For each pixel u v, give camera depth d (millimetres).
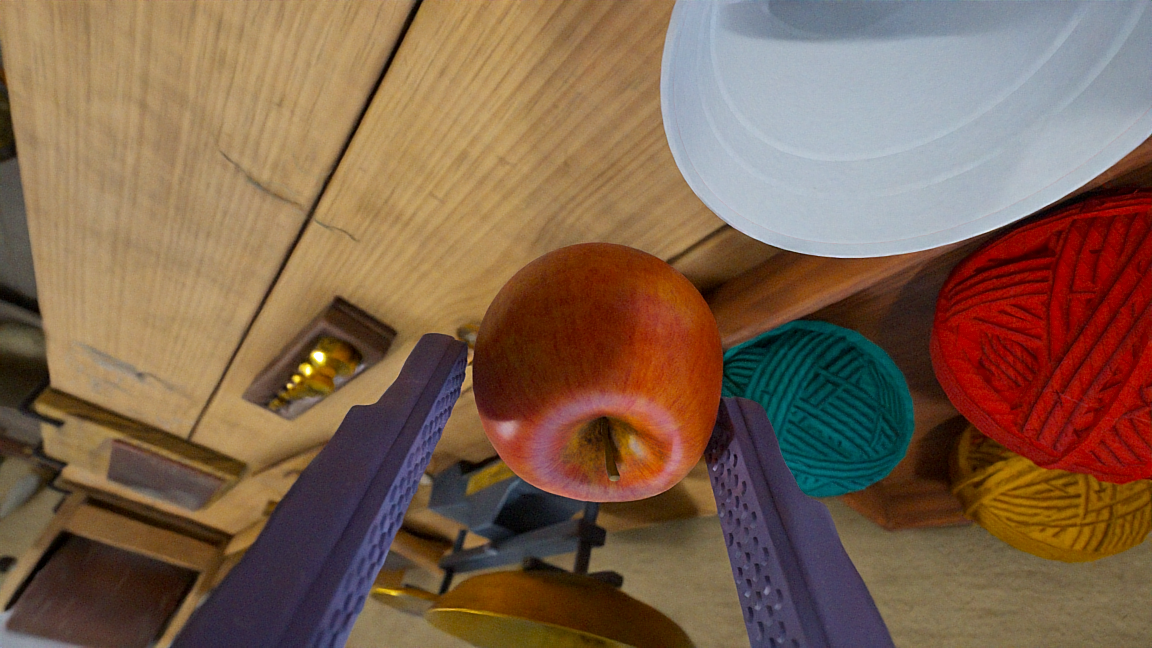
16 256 1994
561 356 109
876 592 408
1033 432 185
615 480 117
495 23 207
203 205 327
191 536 1248
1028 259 180
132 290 425
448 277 331
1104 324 161
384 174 277
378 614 1112
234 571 71
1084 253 168
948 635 362
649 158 238
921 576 391
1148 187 179
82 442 715
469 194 275
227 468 708
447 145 255
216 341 464
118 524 1032
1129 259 160
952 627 363
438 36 216
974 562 371
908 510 378
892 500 390
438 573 719
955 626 362
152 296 426
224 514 998
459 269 323
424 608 490
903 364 295
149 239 367
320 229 321
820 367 241
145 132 291
